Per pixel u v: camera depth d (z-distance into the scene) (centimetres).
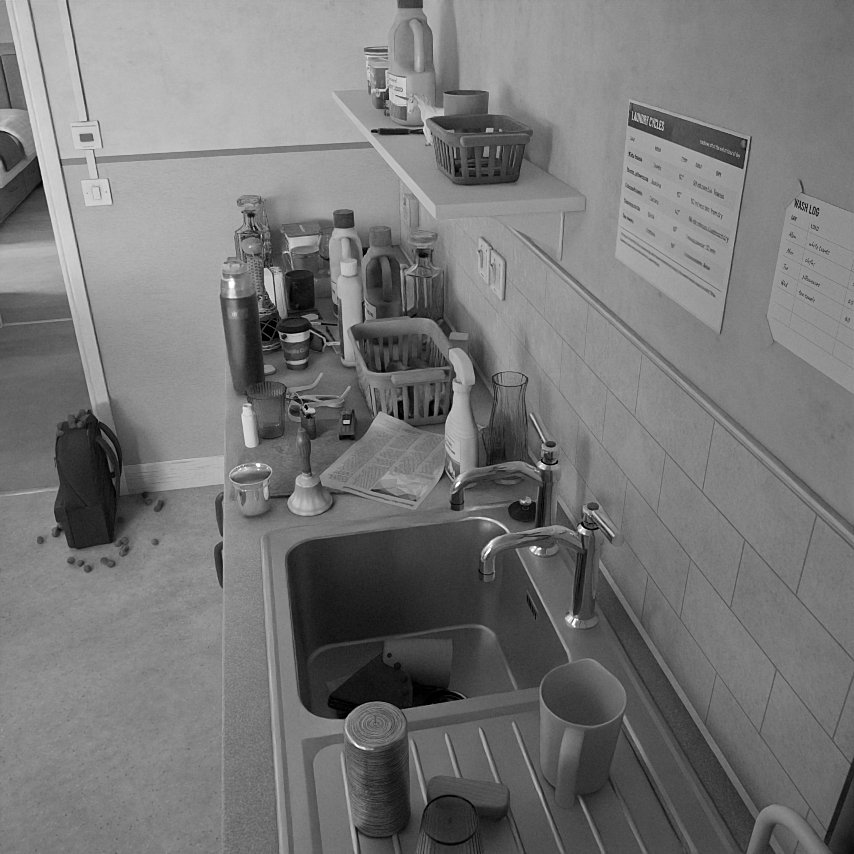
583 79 126.1
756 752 95.3
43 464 346.1
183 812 200.4
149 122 266.6
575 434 143.8
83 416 285.6
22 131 718.7
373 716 91.8
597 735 93.6
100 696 233.5
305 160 281.9
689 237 99.8
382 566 150.7
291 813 97.2
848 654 77.2
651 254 110.1
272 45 263.4
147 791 205.7
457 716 110.1
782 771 90.2
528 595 136.4
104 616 263.1
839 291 74.4
